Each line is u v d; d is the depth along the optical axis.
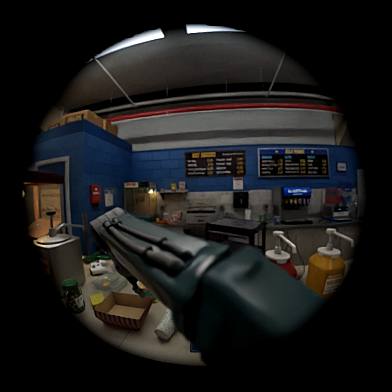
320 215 2.920
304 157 2.909
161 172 3.356
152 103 3.383
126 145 3.187
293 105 2.633
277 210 2.784
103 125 2.762
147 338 0.441
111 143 2.683
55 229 0.665
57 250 0.591
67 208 2.083
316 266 0.582
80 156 2.043
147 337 0.445
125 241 0.152
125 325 0.462
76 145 2.049
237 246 2.207
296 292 0.082
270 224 2.550
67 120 2.217
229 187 3.174
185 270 0.100
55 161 2.096
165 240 0.138
